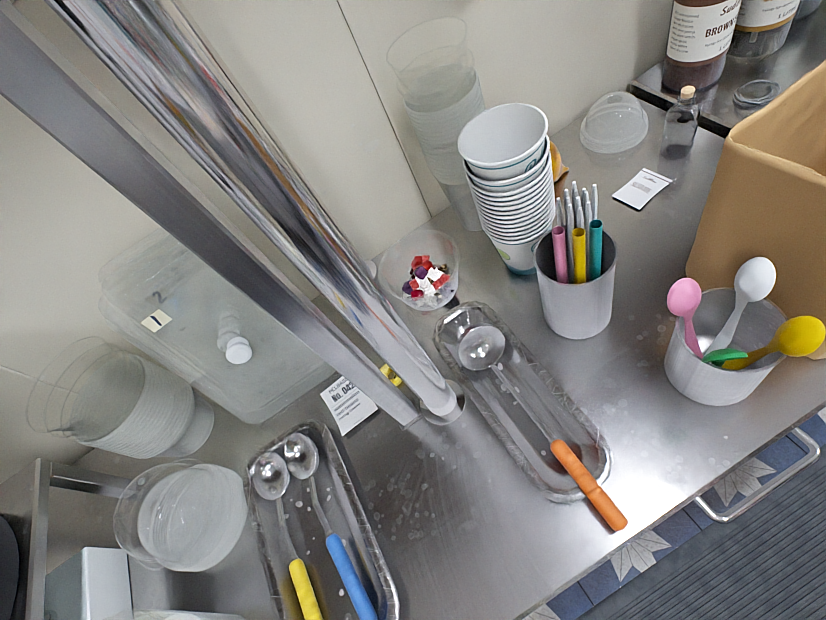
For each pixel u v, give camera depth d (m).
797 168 0.328
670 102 0.685
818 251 0.357
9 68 0.170
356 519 0.496
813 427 1.010
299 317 0.335
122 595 0.553
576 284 0.433
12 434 0.641
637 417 0.469
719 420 0.442
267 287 0.301
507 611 0.422
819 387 0.428
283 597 0.483
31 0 0.361
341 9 0.474
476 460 0.503
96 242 0.514
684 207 0.578
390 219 0.702
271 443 0.585
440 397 0.500
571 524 0.440
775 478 0.483
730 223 0.414
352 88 0.533
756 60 0.663
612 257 0.463
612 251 0.456
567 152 0.698
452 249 0.618
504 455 0.496
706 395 0.432
